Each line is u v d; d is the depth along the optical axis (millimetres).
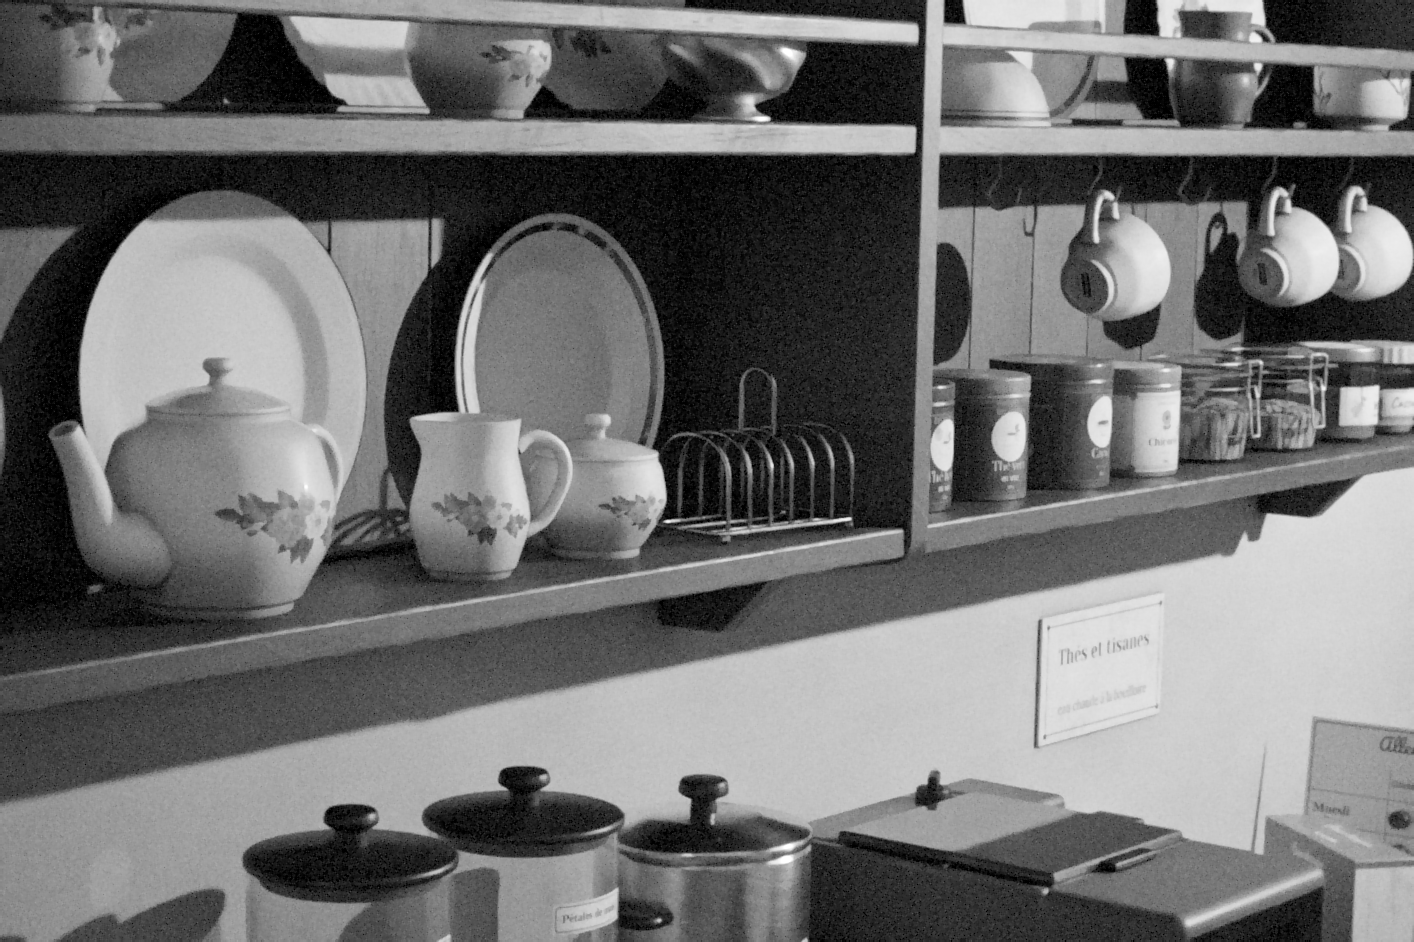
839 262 2234
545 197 2203
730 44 2097
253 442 1747
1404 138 2782
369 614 1795
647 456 2028
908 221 2193
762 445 2133
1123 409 2539
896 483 2217
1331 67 2868
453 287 2137
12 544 1854
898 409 2211
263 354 1987
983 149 2249
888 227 2204
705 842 2128
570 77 2170
